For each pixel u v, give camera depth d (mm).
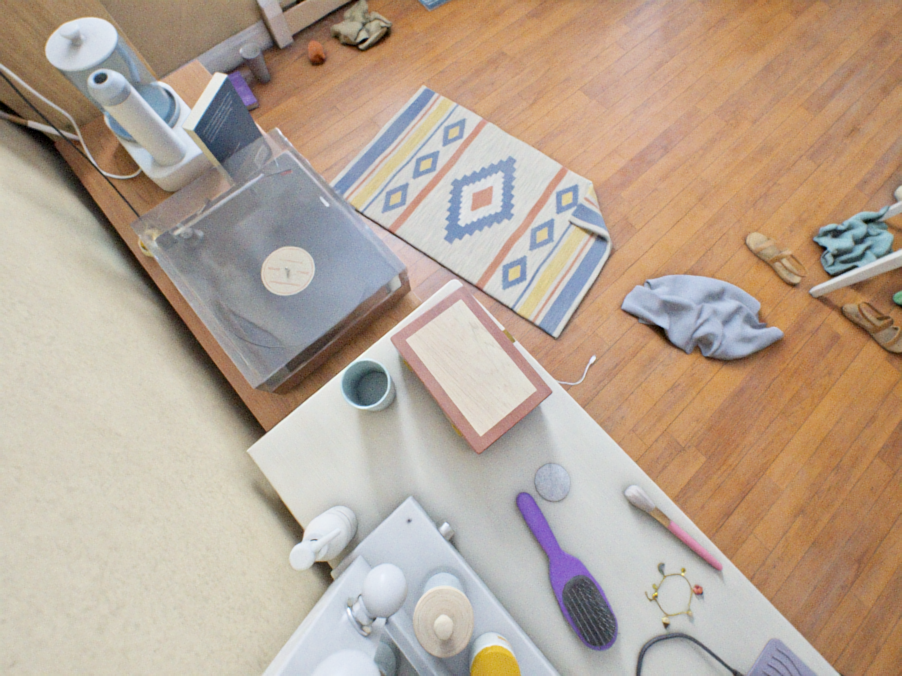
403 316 807
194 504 467
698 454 1338
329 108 1712
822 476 1325
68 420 394
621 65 1815
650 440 1348
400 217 1559
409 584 528
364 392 628
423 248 1519
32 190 710
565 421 627
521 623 549
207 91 703
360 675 234
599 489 600
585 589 544
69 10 784
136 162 897
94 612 283
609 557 574
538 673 503
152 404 545
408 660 446
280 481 594
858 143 1721
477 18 1879
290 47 1806
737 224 1592
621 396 1388
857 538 1272
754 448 1347
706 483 1313
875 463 1340
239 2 1602
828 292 1516
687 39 1871
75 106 908
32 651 235
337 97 1730
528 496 580
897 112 1777
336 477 598
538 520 570
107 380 497
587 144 1686
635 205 1606
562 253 1531
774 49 1867
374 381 633
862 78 1830
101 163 895
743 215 1604
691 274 1525
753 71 1824
